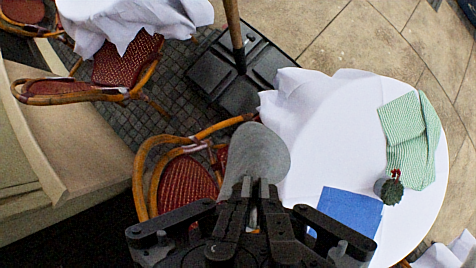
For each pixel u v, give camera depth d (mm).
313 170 596
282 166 271
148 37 906
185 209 129
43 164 594
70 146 861
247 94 1185
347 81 595
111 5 626
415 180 536
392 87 576
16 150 556
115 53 918
